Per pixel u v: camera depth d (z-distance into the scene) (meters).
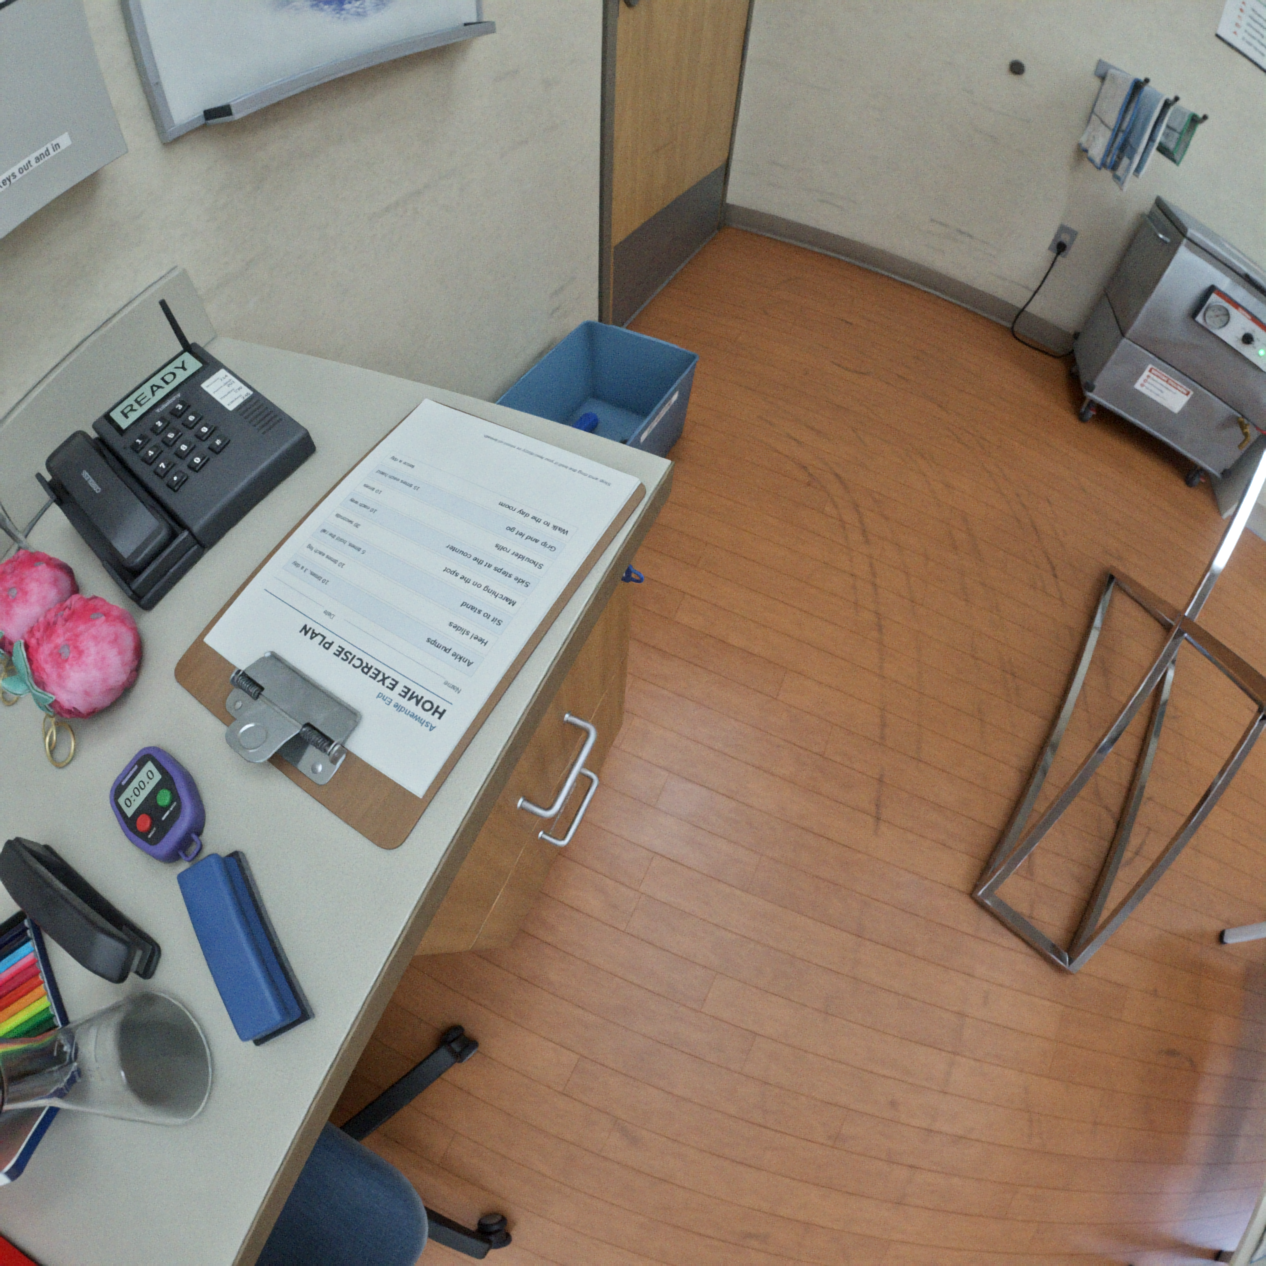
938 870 1.015
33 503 0.416
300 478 0.442
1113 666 1.245
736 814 1.062
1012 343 1.929
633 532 0.426
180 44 0.291
